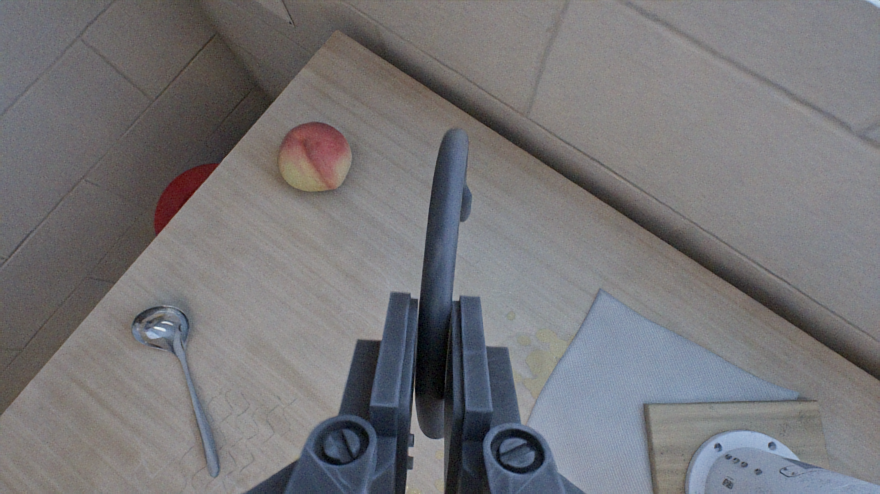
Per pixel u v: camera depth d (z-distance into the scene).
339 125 0.617
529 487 0.078
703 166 0.448
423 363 0.120
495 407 0.099
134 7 0.930
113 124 1.043
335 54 0.640
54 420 0.546
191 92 1.172
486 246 0.577
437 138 0.610
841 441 0.520
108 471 0.533
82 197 1.088
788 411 0.514
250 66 1.216
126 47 0.964
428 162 0.603
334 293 0.570
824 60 0.294
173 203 1.129
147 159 1.181
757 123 0.367
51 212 1.044
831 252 0.437
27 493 0.530
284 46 0.916
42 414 0.548
